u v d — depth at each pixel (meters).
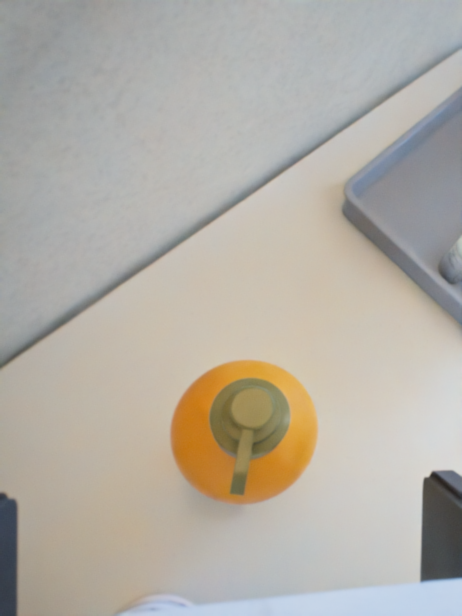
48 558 0.370
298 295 0.487
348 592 0.058
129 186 0.367
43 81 0.253
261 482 0.268
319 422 0.456
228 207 0.511
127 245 0.423
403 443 0.473
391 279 0.521
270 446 0.238
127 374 0.422
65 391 0.405
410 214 0.547
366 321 0.499
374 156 0.561
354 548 0.433
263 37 0.356
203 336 0.449
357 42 0.460
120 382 0.419
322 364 0.473
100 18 0.251
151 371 0.428
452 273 0.515
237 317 0.463
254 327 0.465
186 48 0.309
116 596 0.375
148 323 0.439
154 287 0.449
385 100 0.616
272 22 0.351
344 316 0.494
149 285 0.449
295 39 0.386
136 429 0.412
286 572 0.413
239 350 0.455
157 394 0.424
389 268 0.524
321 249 0.508
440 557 0.114
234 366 0.283
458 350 0.519
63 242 0.357
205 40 0.316
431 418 0.489
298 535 0.424
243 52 0.352
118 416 0.411
